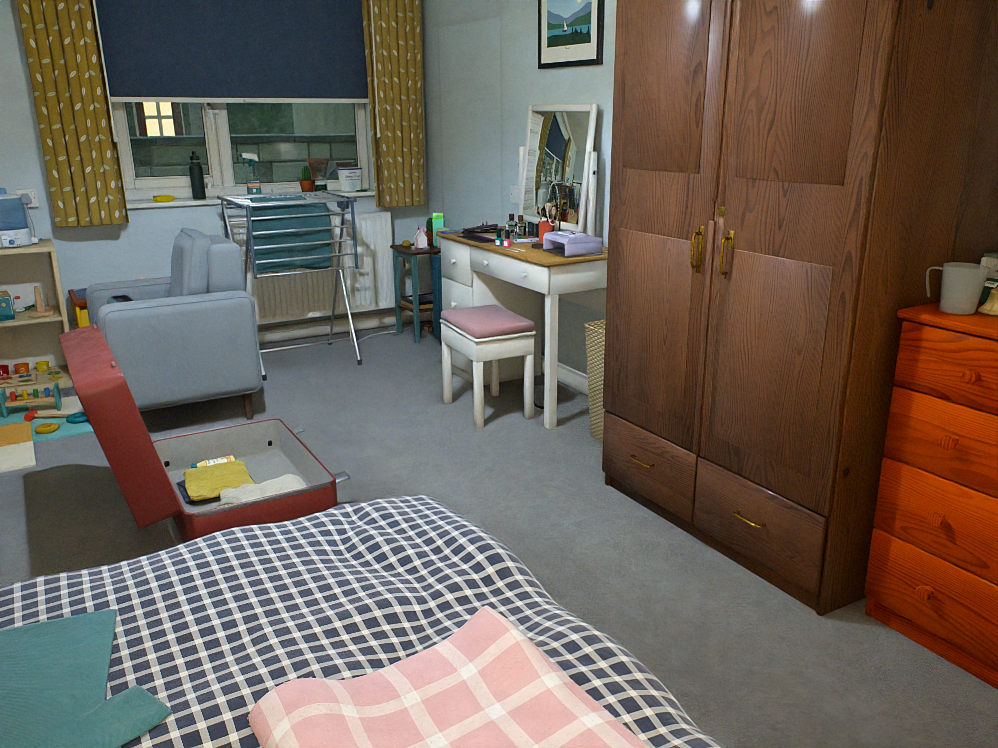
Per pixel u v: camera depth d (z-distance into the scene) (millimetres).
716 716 1975
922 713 1989
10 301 4163
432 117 5192
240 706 1113
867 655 2193
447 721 1019
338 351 4942
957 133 2094
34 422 3828
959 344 1980
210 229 4807
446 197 5199
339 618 1302
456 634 1173
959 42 2007
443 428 3743
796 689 2066
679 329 2630
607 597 2448
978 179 2187
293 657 1207
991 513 1981
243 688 1144
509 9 4256
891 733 1926
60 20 4058
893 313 2159
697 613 2371
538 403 3977
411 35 4923
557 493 3106
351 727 981
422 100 5242
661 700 1141
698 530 2761
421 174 5194
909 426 2127
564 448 3515
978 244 2263
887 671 2133
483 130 4673
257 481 3198
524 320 3738
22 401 3903
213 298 3613
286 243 4434
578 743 976
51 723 1079
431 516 1647
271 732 975
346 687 1064
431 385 4325
